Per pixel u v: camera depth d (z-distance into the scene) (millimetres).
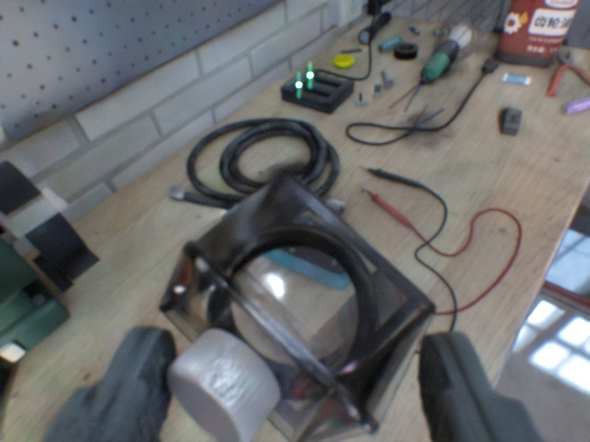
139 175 703
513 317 445
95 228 605
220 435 113
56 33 483
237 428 102
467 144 655
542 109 699
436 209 565
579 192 561
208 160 693
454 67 826
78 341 477
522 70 793
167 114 692
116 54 552
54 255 421
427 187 596
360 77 835
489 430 82
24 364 463
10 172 410
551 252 498
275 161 673
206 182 653
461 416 86
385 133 696
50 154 565
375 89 769
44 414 422
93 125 595
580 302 1337
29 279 437
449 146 656
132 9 542
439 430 102
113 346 468
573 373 1198
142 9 553
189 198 611
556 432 1098
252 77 823
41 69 487
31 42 467
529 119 684
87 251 436
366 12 1052
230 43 734
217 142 726
